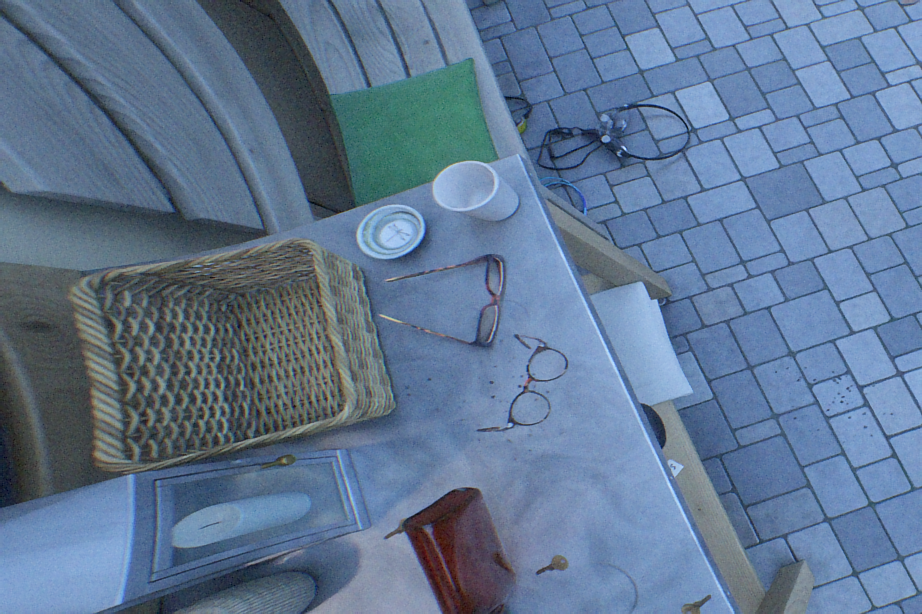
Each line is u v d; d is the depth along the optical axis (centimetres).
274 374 86.4
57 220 97.7
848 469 160.5
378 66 138.7
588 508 82.7
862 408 164.0
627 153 175.3
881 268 172.9
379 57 139.2
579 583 80.4
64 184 91.2
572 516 82.5
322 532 75.4
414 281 90.3
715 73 187.7
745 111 184.7
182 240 107.4
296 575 79.3
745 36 190.5
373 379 82.3
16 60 99.9
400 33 140.7
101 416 75.3
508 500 83.0
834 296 171.3
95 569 61.6
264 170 113.8
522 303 89.4
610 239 175.6
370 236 90.8
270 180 113.7
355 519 80.7
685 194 178.6
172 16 122.0
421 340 88.2
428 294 89.8
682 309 170.7
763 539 156.7
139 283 90.5
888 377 166.1
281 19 168.4
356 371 78.9
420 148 127.7
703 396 165.0
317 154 148.1
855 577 154.5
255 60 148.4
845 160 181.0
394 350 87.9
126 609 79.0
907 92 185.7
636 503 82.9
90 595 61.2
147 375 87.3
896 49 189.1
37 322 85.0
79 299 78.8
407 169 126.7
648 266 173.8
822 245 174.7
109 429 75.1
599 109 185.2
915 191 178.3
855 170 180.0
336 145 158.2
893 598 153.0
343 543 81.7
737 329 169.2
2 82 96.7
